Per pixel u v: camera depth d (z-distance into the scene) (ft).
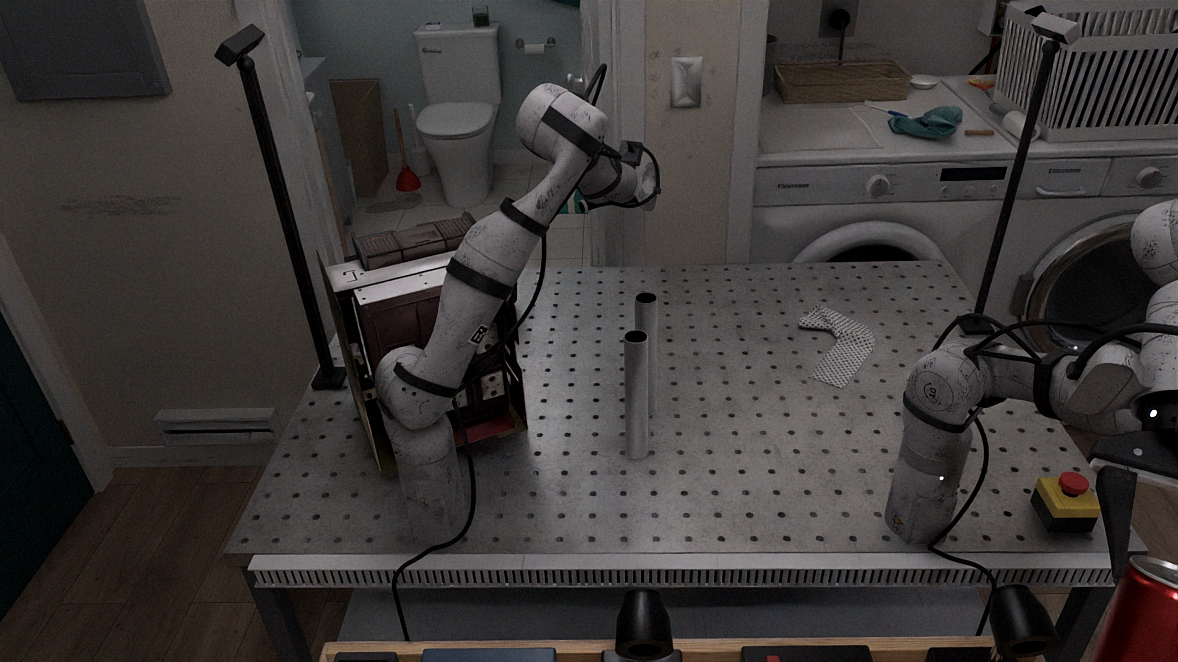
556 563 4.144
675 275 6.494
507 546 4.237
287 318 7.506
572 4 13.166
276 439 8.125
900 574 4.063
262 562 4.225
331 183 10.412
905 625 5.743
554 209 3.602
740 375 5.372
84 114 6.452
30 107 6.428
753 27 5.939
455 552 4.218
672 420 5.021
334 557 4.234
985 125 7.297
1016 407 4.995
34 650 6.749
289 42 6.308
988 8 8.359
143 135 6.541
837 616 5.826
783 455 4.723
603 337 5.805
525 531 4.318
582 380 5.395
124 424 8.267
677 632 5.769
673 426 4.974
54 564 7.512
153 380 7.941
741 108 6.277
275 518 4.467
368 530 4.367
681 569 4.088
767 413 5.040
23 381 7.278
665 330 5.848
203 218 6.947
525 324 5.986
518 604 6.020
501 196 13.920
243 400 8.062
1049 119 6.805
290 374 7.870
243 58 4.296
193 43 6.127
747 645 3.009
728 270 6.527
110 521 7.937
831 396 5.153
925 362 3.669
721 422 4.987
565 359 5.600
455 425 4.813
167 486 8.313
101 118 6.468
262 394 8.015
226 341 7.664
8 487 7.102
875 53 8.783
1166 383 1.969
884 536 4.203
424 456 3.921
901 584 4.108
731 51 6.089
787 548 4.153
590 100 8.121
